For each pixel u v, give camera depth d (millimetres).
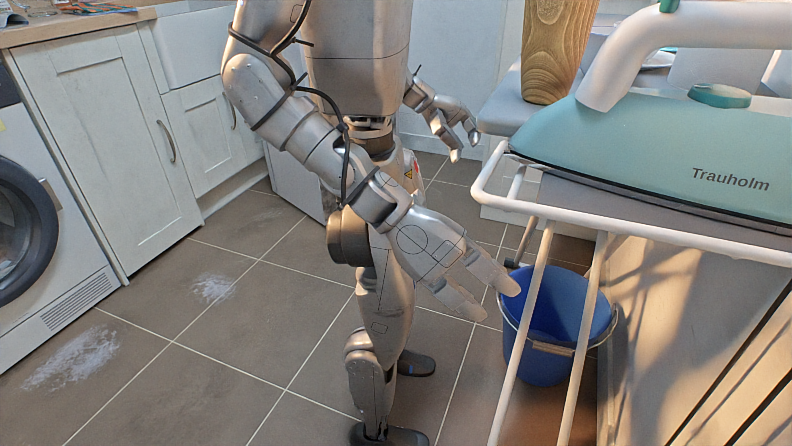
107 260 1406
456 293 492
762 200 276
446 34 2044
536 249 1651
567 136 338
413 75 807
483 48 2012
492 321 1338
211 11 1576
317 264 1591
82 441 1012
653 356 798
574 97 333
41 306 1230
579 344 891
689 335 658
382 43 490
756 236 278
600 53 305
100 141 1304
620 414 915
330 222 610
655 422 710
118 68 1306
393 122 1826
